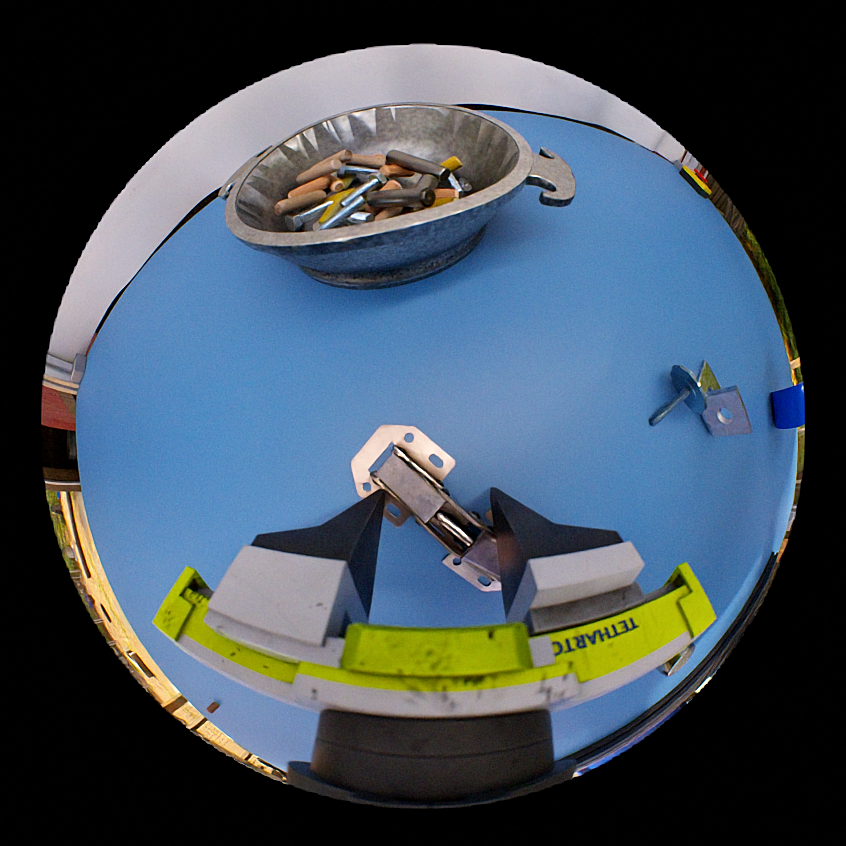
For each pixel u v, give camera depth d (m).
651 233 0.146
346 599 0.067
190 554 0.144
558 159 0.089
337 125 0.108
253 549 0.072
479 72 0.098
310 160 0.127
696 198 0.151
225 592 0.054
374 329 0.148
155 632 0.139
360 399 0.145
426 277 0.148
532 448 0.139
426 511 0.119
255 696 0.130
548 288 0.146
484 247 0.150
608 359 0.140
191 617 0.050
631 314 0.142
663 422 0.135
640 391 0.138
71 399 0.313
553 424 0.139
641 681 0.113
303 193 0.128
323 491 0.143
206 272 0.162
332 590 0.061
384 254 0.104
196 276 0.163
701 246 0.143
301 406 0.147
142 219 0.115
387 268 0.127
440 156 0.140
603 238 0.147
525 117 0.168
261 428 0.147
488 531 0.113
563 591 0.060
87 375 0.175
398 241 0.091
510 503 0.110
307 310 0.152
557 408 0.140
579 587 0.059
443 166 0.120
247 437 0.147
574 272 0.146
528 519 0.094
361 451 0.142
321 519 0.141
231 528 0.144
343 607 0.064
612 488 0.135
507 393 0.142
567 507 0.135
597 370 0.140
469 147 0.121
